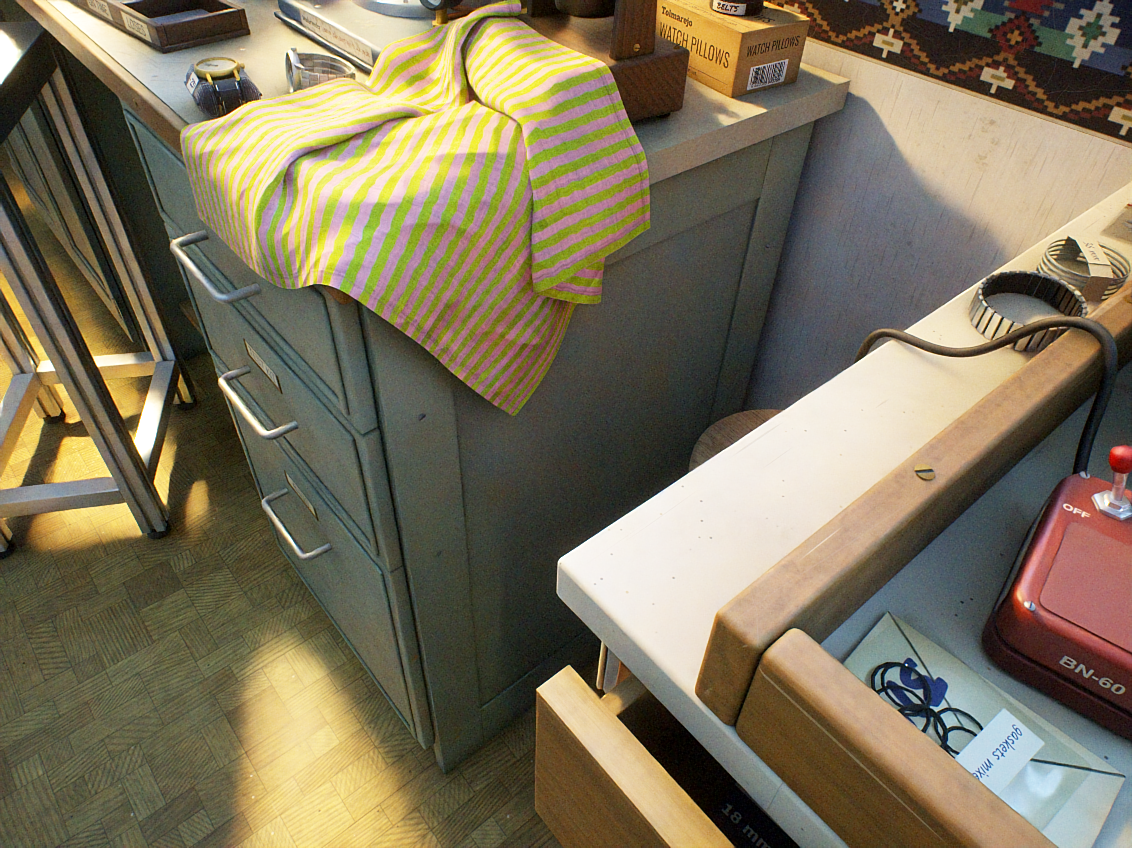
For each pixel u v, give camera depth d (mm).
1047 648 269
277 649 1295
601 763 284
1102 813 251
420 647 929
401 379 655
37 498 1334
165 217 892
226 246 753
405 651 917
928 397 401
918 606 309
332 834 1093
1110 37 646
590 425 898
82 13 894
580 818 329
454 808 1123
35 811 1106
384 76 748
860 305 939
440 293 598
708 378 1025
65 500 1346
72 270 2078
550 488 916
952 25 732
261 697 1235
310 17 836
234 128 646
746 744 264
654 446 1030
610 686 460
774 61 779
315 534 1035
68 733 1186
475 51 696
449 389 701
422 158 598
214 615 1338
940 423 387
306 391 741
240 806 1117
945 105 767
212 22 831
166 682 1248
